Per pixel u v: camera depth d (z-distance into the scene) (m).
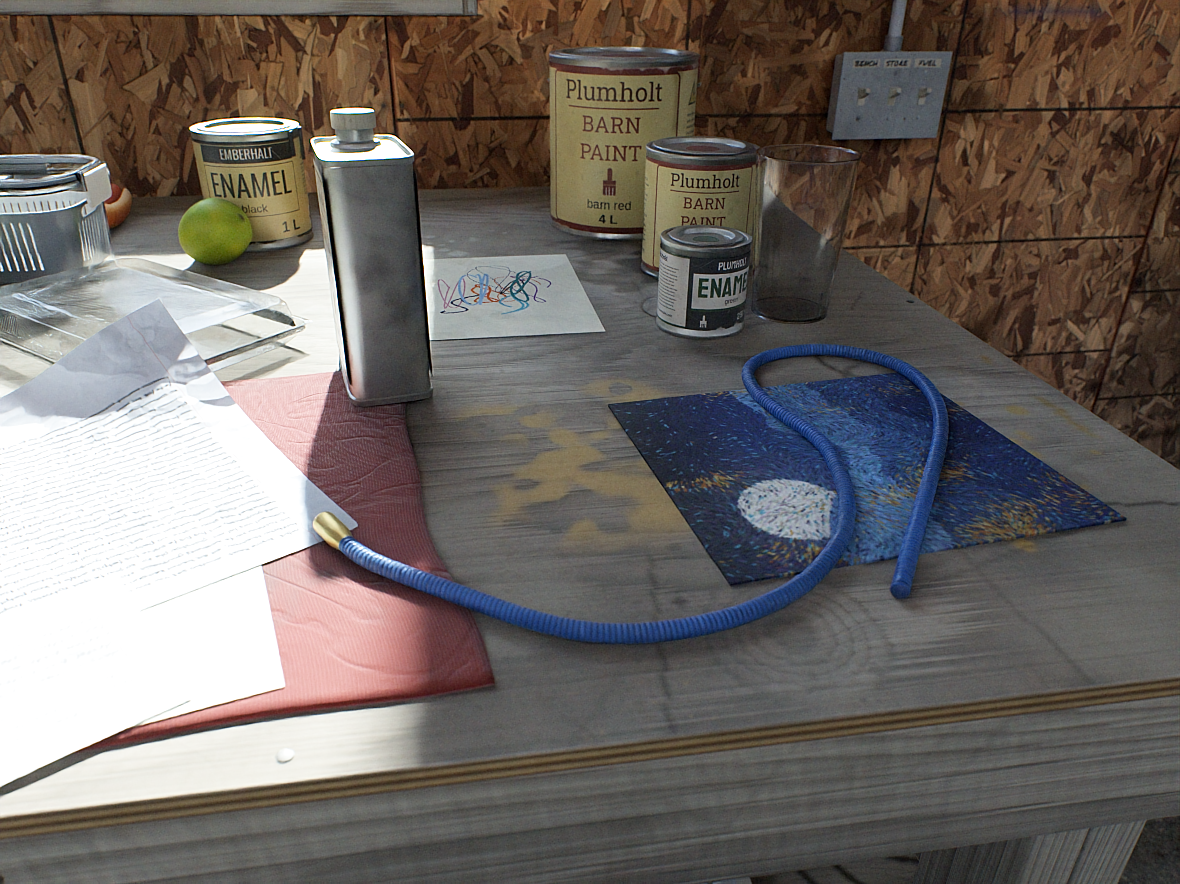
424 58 1.183
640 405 0.628
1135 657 0.403
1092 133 1.384
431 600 0.432
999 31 1.287
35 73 1.120
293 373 0.679
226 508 0.504
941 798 0.410
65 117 1.148
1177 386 1.643
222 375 0.675
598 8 1.188
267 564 0.459
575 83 0.959
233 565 0.456
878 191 1.372
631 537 0.486
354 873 0.370
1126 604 0.437
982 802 0.416
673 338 0.750
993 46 1.296
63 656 0.394
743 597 0.440
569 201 1.024
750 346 0.735
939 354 0.723
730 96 1.270
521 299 0.833
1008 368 0.699
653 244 0.884
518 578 0.452
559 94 0.984
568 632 0.405
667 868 0.402
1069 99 1.352
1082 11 1.293
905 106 1.272
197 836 0.346
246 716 0.364
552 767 0.356
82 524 0.488
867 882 0.901
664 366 0.697
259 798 0.339
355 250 0.571
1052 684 0.388
